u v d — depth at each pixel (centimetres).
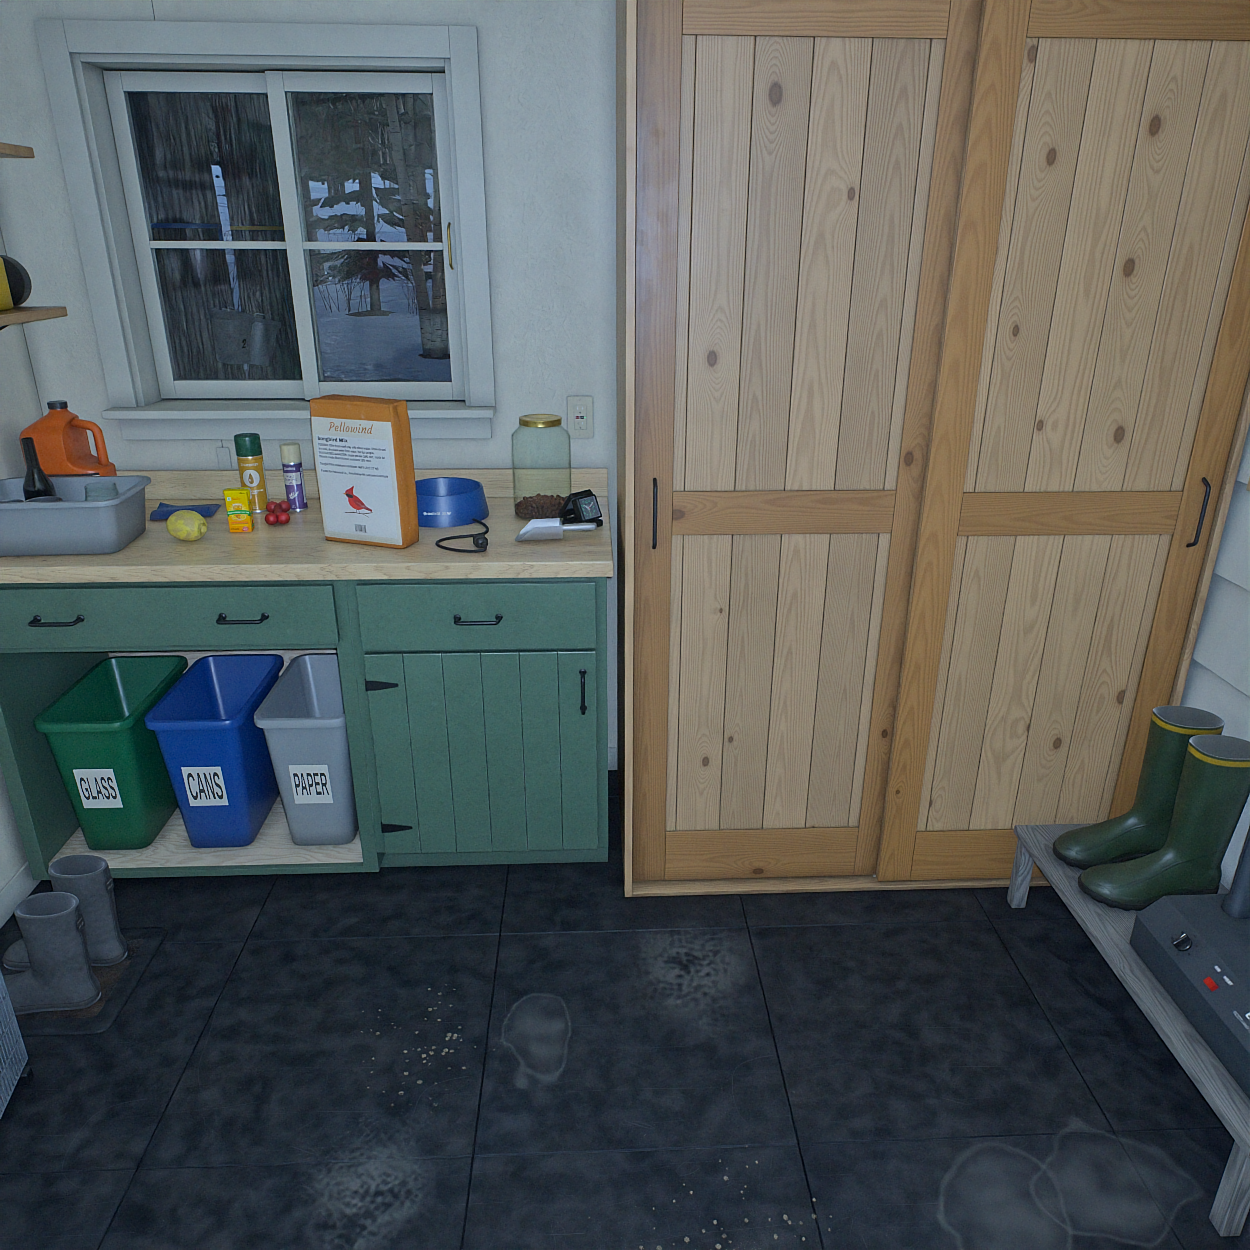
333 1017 208.3
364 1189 170.8
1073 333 199.8
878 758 239.1
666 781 238.8
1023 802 243.7
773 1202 168.9
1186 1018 179.9
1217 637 220.3
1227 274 196.7
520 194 241.2
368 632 221.9
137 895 246.3
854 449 209.6
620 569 246.4
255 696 250.3
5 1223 164.5
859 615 224.7
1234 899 186.8
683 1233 163.5
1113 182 189.0
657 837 244.9
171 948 228.1
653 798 240.4
